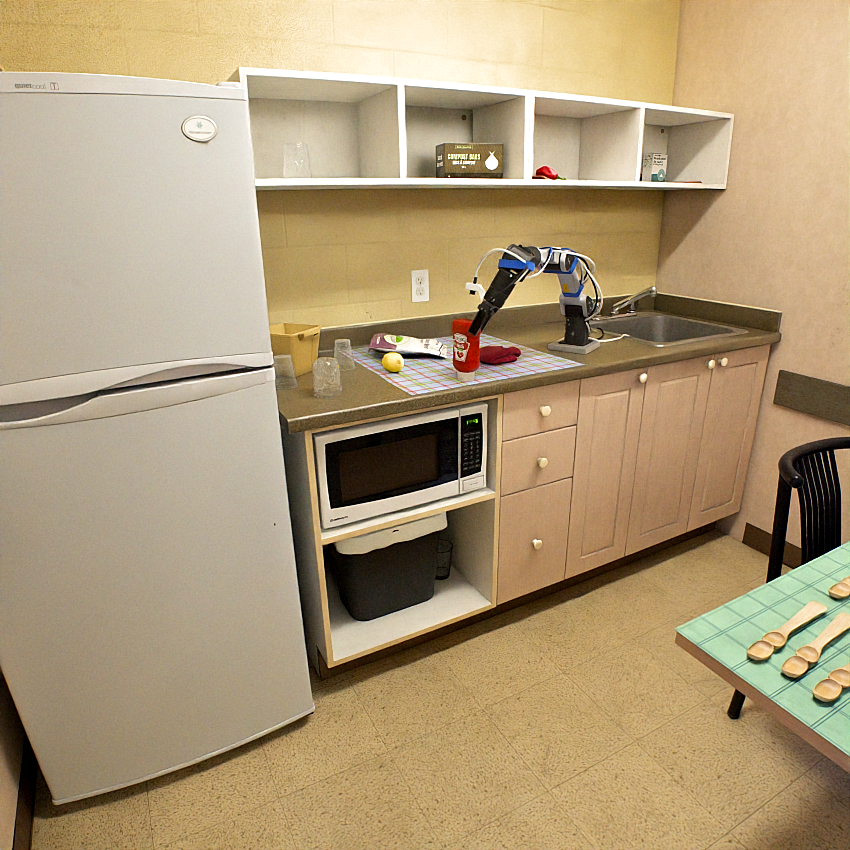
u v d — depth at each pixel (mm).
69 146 970
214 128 1076
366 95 1698
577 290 1835
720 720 1616
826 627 905
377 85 1563
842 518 2084
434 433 1626
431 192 2031
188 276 1131
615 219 2447
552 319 2424
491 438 1735
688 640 918
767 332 2181
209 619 1371
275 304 1899
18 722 1460
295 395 1538
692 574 2283
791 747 1516
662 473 2128
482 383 1606
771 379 2246
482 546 1901
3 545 1122
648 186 2073
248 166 1136
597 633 1983
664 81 2350
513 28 1983
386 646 1755
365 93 1668
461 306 2226
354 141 1846
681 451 2143
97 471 1153
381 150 1717
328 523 1556
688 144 2353
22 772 1382
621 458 2003
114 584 1238
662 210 2561
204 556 1318
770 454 2305
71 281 1034
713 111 2113
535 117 2117
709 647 896
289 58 1693
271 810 1399
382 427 1543
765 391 2278
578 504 1962
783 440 2245
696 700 1690
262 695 1516
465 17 1895
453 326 1597
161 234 1084
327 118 1787
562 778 1468
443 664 1866
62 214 996
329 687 1782
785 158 2035
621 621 2037
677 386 2020
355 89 1607
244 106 1100
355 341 2047
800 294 2084
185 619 1340
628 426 1961
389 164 1687
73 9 1419
